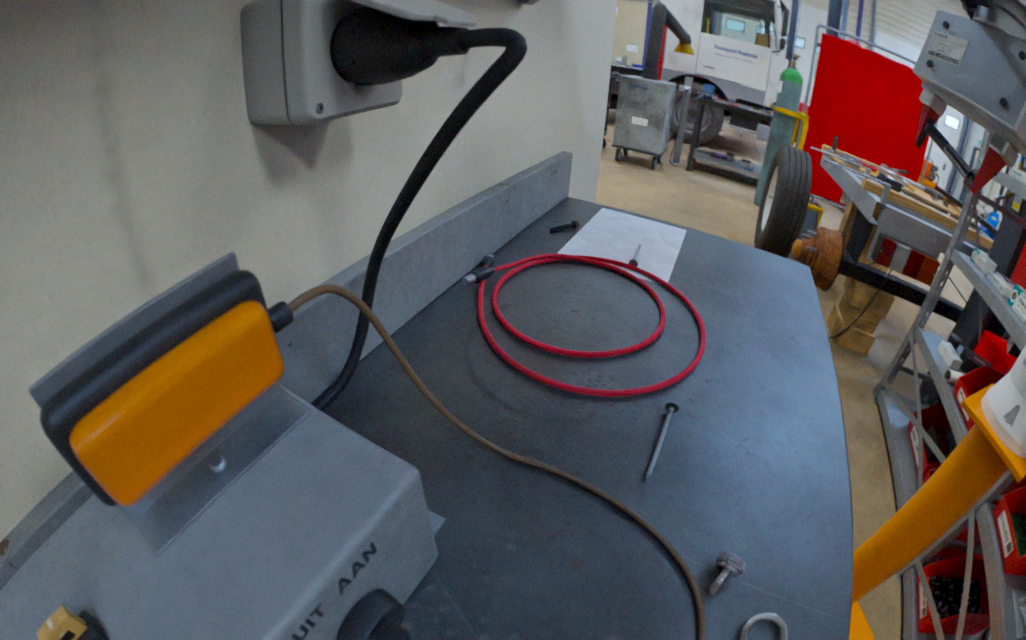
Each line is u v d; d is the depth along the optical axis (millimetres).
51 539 82
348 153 270
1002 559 420
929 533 451
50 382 71
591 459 255
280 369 136
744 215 3350
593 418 283
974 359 990
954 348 1112
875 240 1504
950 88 152
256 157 205
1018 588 333
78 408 74
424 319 366
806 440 263
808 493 225
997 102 113
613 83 5834
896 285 1590
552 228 523
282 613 95
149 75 127
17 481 94
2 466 86
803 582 174
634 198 3395
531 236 513
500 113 432
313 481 137
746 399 299
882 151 2912
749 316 395
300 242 258
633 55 13023
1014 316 655
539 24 436
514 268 434
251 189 210
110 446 77
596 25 593
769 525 209
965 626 493
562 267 453
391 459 150
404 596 167
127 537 98
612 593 183
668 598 178
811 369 329
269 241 234
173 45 131
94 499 105
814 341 365
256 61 166
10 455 92
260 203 219
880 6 7717
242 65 172
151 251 162
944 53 150
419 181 199
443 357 327
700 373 323
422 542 168
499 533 211
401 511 142
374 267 257
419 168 193
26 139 81
